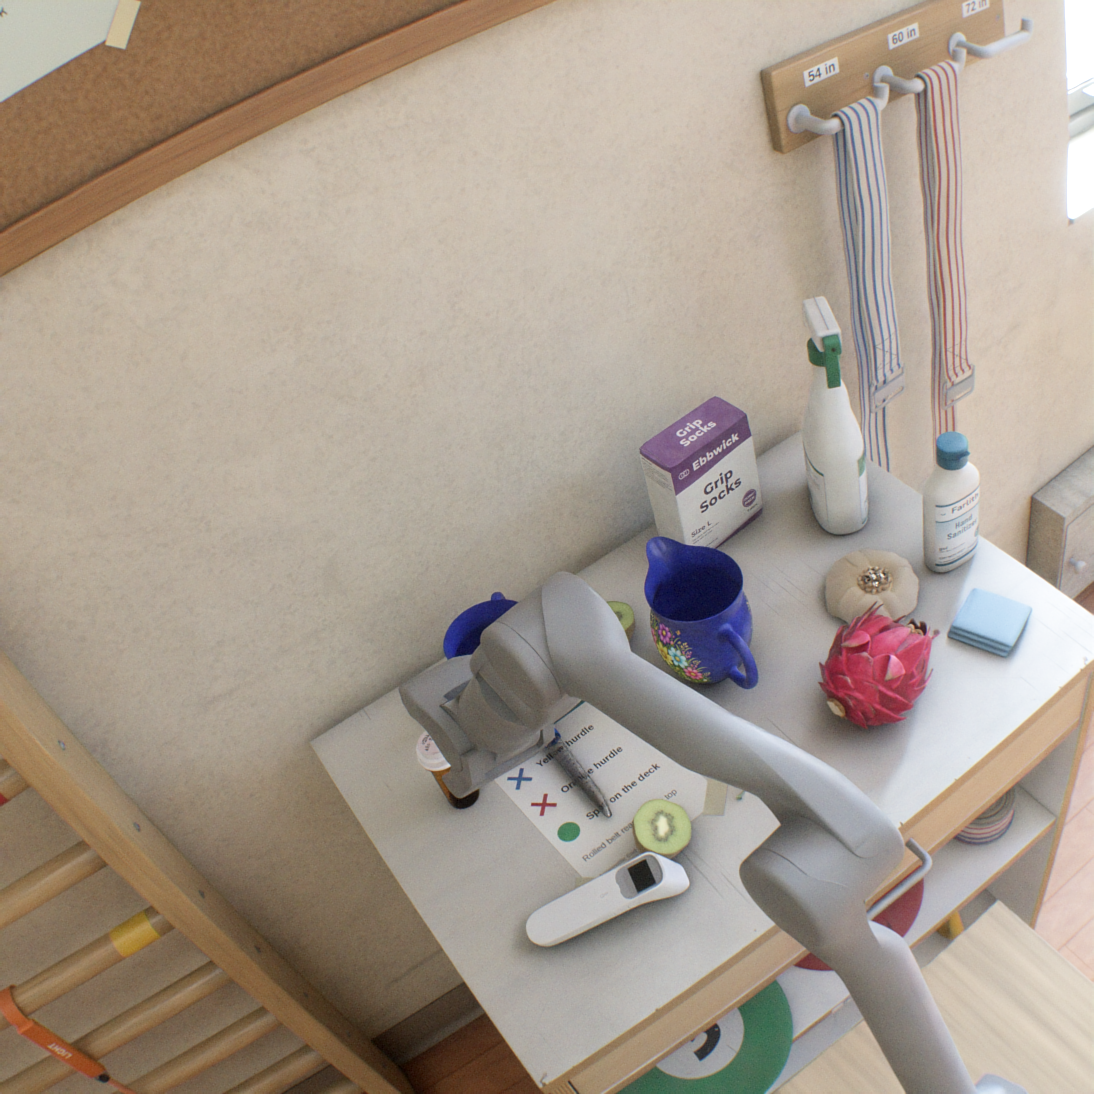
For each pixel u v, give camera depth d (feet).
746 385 4.334
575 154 3.401
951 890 4.182
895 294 4.529
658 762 3.594
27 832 3.615
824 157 3.934
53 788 3.033
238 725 3.879
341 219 3.117
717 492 4.024
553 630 2.290
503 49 3.085
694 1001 3.215
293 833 4.308
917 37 3.774
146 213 2.805
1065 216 4.912
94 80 2.511
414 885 3.481
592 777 3.615
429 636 4.141
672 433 3.946
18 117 2.457
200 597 3.525
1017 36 3.814
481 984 3.181
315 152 2.967
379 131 3.032
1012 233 4.753
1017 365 5.301
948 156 3.899
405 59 2.885
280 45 2.716
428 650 4.175
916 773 3.317
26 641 3.256
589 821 3.500
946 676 3.534
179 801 3.914
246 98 2.741
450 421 3.692
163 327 3.001
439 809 3.668
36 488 3.032
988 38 3.962
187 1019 4.581
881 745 3.422
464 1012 5.688
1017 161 4.522
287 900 4.499
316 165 2.990
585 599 2.326
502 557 4.128
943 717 3.430
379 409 3.523
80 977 3.617
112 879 3.933
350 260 3.201
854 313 4.211
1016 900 4.978
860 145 3.643
